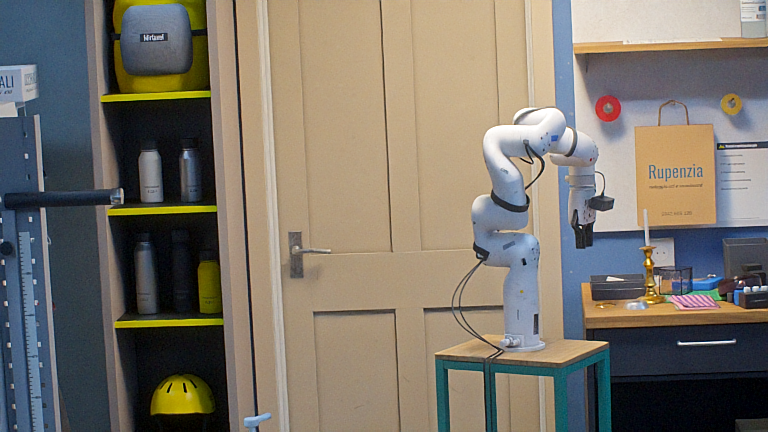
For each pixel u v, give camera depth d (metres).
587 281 6.400
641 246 6.374
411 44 6.449
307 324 6.590
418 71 6.472
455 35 6.449
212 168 6.404
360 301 6.568
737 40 6.032
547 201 6.362
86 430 6.577
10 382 4.906
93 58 6.071
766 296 5.790
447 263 6.533
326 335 6.605
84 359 6.546
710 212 6.249
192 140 6.222
